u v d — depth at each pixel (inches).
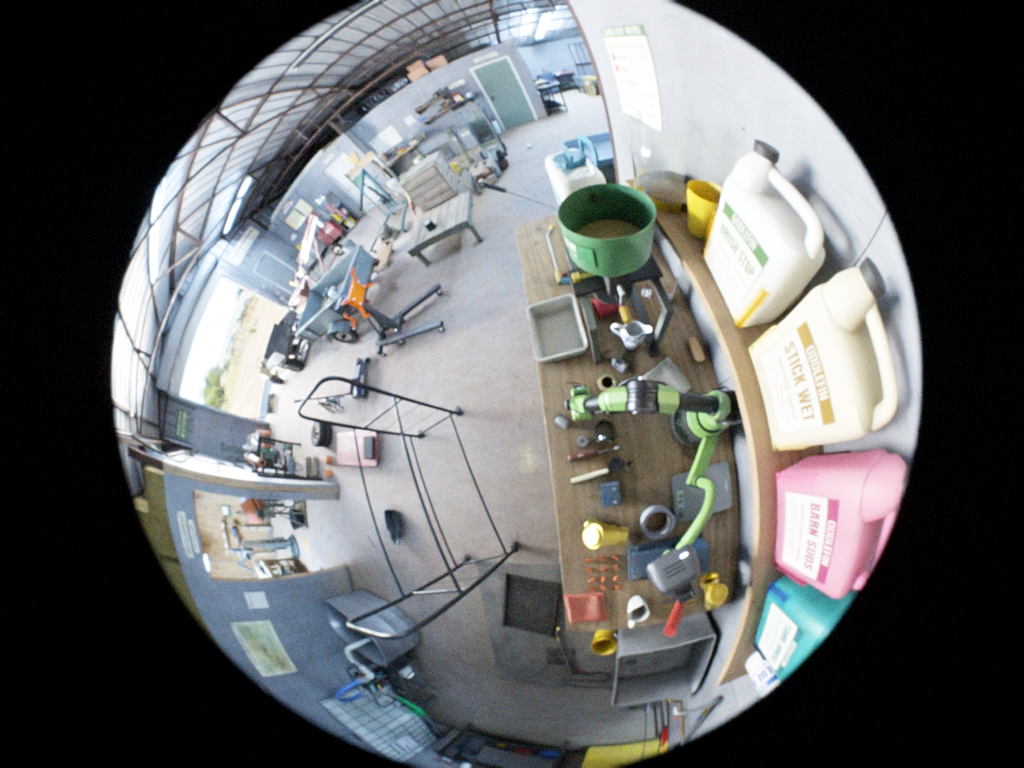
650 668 18.82
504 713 31.21
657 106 12.63
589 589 24.05
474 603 58.67
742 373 12.00
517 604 54.27
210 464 51.75
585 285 25.08
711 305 13.99
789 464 8.70
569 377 34.90
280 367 140.80
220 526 72.06
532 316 38.54
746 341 12.30
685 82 6.31
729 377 23.24
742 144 6.85
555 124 133.99
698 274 14.91
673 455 26.49
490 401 78.62
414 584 67.72
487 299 92.06
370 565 77.12
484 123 151.41
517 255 93.77
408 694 32.50
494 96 123.09
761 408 10.82
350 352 121.93
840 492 2.86
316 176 140.08
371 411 99.89
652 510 24.02
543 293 40.79
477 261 101.55
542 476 65.65
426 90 103.58
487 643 51.20
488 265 98.04
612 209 19.93
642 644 19.04
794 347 7.08
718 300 13.83
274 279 187.49
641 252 16.83
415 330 94.26
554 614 49.14
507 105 134.09
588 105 136.95
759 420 10.70
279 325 140.22
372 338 115.74
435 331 97.60
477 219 113.50
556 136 123.65
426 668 50.63
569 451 31.84
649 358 31.26
